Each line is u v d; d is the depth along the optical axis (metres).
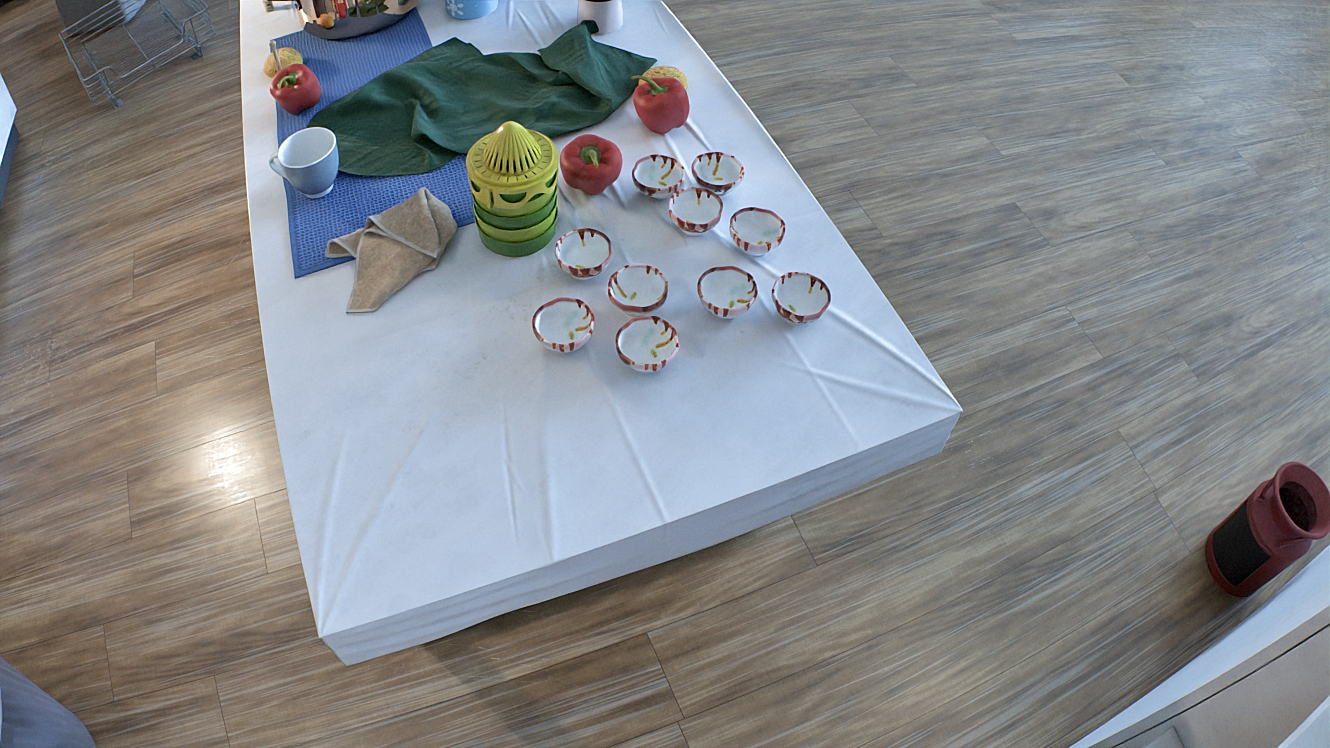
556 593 0.957
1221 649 1.195
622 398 1.009
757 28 2.775
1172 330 2.107
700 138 1.270
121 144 2.418
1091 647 1.611
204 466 1.778
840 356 1.053
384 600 0.858
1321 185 2.592
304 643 1.571
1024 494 1.815
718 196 1.144
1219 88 2.877
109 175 2.331
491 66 1.350
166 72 2.646
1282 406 1.979
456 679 1.554
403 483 0.934
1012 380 1.988
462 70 1.335
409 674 1.553
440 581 0.874
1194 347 2.078
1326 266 2.325
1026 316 2.103
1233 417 1.951
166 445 1.801
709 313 1.083
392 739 1.478
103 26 2.848
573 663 1.585
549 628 1.623
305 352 1.030
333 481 0.931
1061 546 1.744
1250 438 1.915
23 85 2.681
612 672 1.579
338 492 0.924
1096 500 1.808
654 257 1.132
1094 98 2.702
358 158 1.227
